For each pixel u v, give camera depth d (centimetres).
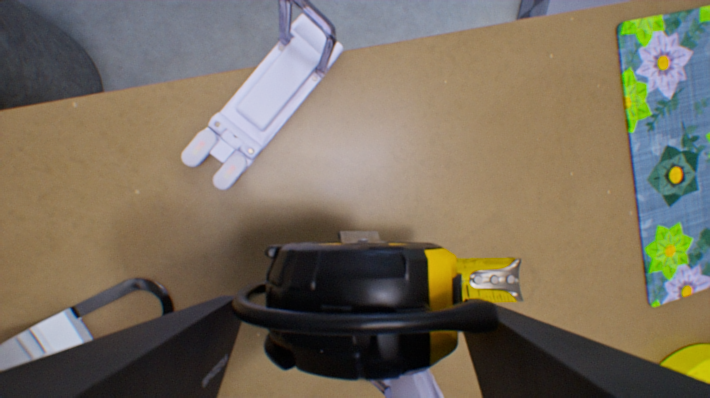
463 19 116.5
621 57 25.8
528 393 7.1
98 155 20.2
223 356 10.0
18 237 19.8
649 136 26.9
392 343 8.2
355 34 110.4
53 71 76.3
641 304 28.4
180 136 20.9
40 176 19.7
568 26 25.0
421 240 24.4
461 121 24.1
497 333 8.7
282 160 22.1
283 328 7.7
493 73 24.3
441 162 24.1
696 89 27.3
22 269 20.0
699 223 28.6
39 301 20.3
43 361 5.7
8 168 19.4
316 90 22.1
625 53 25.8
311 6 15.4
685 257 28.6
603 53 25.7
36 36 72.5
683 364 28.2
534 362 6.9
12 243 19.8
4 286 19.9
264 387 23.2
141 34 99.3
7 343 17.6
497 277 15.0
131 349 6.3
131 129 20.4
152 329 7.5
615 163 26.8
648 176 27.2
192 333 8.0
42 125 19.5
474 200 24.8
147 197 20.8
